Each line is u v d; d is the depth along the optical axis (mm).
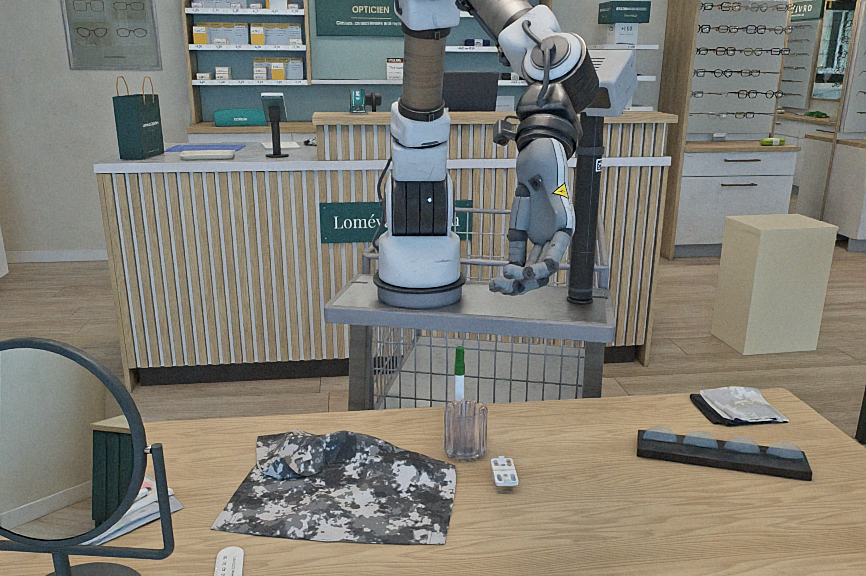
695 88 4910
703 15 4768
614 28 4386
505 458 1004
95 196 4683
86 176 4639
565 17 4721
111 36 4408
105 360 3230
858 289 4291
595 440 1086
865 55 4993
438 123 1198
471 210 1981
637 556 833
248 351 2934
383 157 2767
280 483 966
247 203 2754
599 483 976
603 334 1232
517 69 852
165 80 4526
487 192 2861
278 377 3047
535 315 1276
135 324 2840
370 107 4719
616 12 4297
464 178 2832
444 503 926
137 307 2821
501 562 822
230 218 2769
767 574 805
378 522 888
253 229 2787
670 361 3255
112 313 3819
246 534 868
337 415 1157
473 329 1273
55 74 4436
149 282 2797
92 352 3317
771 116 5040
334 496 938
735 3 4614
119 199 2689
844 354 3345
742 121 5024
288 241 2818
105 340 3457
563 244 725
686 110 4584
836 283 4403
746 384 3029
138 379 3020
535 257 758
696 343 3462
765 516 907
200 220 2750
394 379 1833
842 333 3599
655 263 3045
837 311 3914
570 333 1243
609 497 945
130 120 2701
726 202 4833
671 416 1160
